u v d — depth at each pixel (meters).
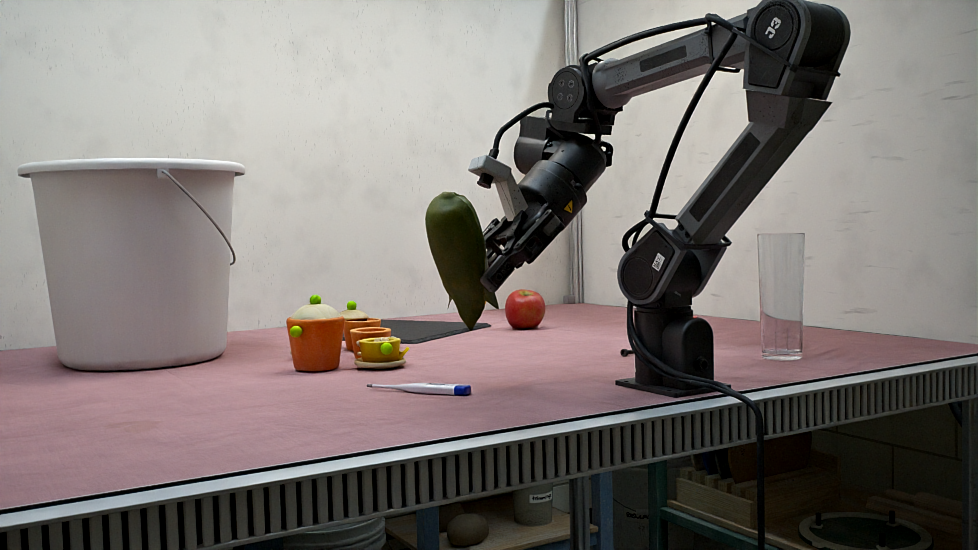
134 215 1.202
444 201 0.978
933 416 2.624
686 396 0.962
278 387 1.082
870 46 1.401
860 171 1.429
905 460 2.709
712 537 2.449
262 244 1.708
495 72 1.946
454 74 1.899
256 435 0.836
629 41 0.992
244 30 1.678
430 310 1.890
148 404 0.998
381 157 1.822
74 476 0.712
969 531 1.256
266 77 1.703
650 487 2.646
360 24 1.791
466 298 1.016
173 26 1.614
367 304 1.821
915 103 1.341
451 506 2.641
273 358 1.321
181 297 1.246
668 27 0.957
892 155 1.379
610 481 2.653
